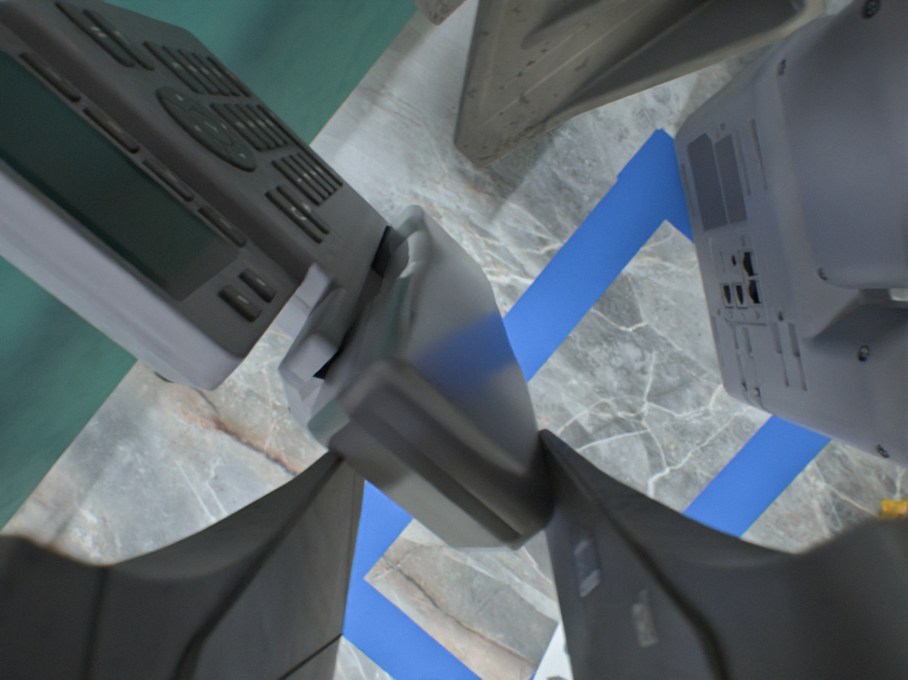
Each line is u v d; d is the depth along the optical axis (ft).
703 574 0.198
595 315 1.265
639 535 0.265
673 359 1.267
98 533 1.321
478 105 0.458
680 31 0.422
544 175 1.248
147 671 0.166
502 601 1.309
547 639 1.313
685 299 1.258
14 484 1.814
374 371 0.357
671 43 0.424
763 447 1.274
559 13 0.401
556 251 1.258
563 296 1.263
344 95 2.020
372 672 1.327
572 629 0.383
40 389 1.578
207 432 1.300
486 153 0.507
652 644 0.240
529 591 1.307
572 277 1.260
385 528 1.304
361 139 1.252
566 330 1.267
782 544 1.287
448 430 0.368
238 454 1.302
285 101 1.693
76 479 1.314
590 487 0.337
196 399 1.296
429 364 0.391
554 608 1.308
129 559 0.237
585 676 0.355
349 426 0.368
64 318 1.456
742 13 0.395
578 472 0.364
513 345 1.272
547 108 0.473
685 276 1.255
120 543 1.321
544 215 1.253
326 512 0.357
